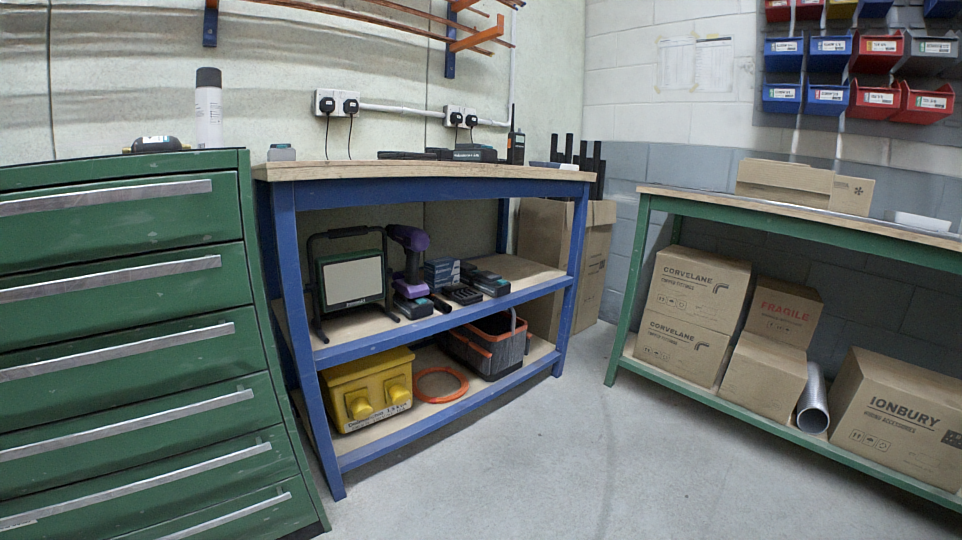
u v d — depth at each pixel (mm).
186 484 431
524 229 1613
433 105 1215
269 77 820
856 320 914
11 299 221
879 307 835
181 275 392
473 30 1014
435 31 1126
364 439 862
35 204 229
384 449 841
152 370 380
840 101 731
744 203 823
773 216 775
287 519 587
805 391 825
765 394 849
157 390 387
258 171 629
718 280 986
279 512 571
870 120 770
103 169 293
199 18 642
